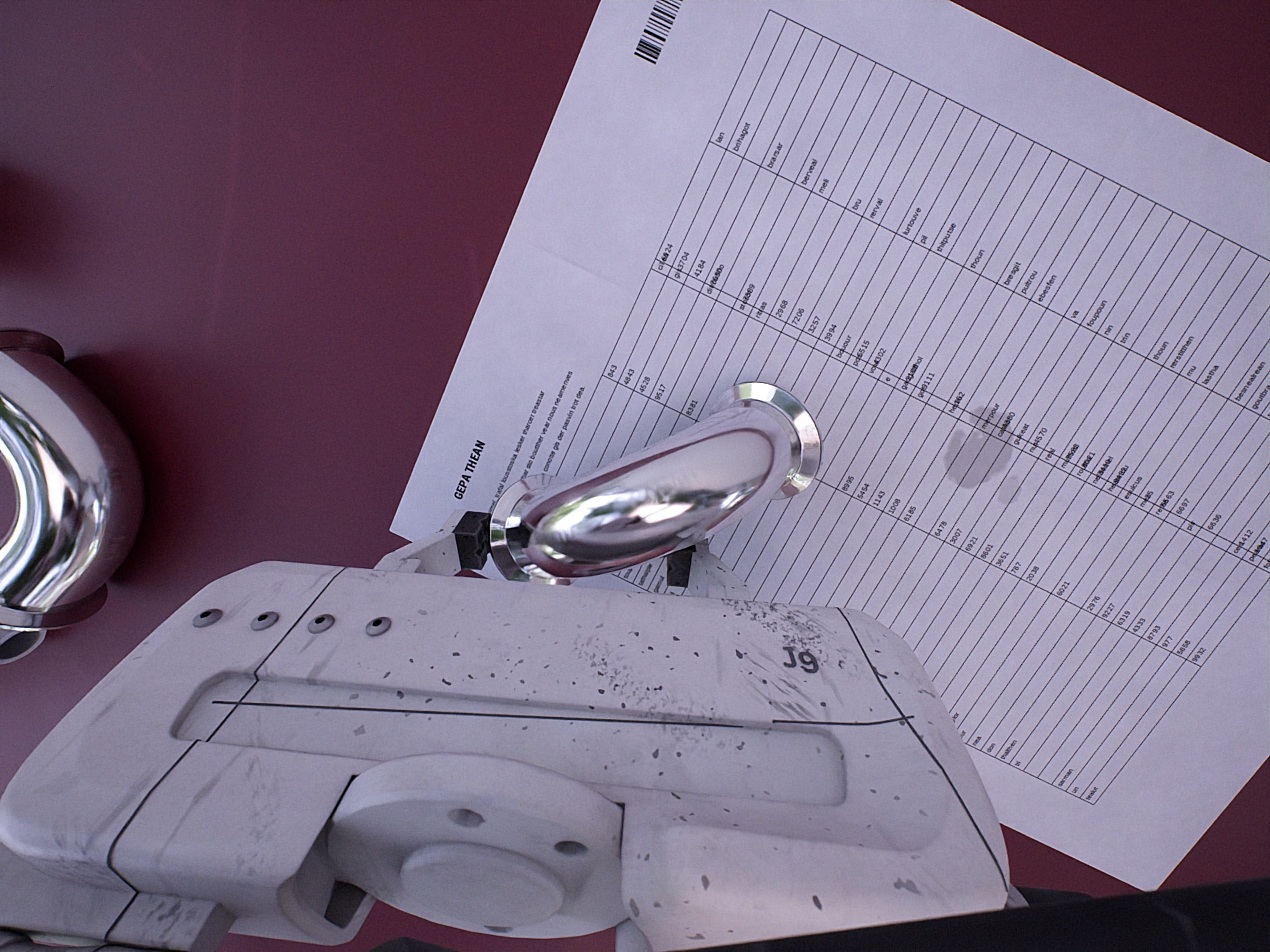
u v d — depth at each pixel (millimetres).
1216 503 190
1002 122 174
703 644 116
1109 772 212
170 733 91
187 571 226
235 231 199
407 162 190
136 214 201
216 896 78
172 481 219
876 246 184
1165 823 214
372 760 88
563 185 188
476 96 185
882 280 186
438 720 98
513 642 114
